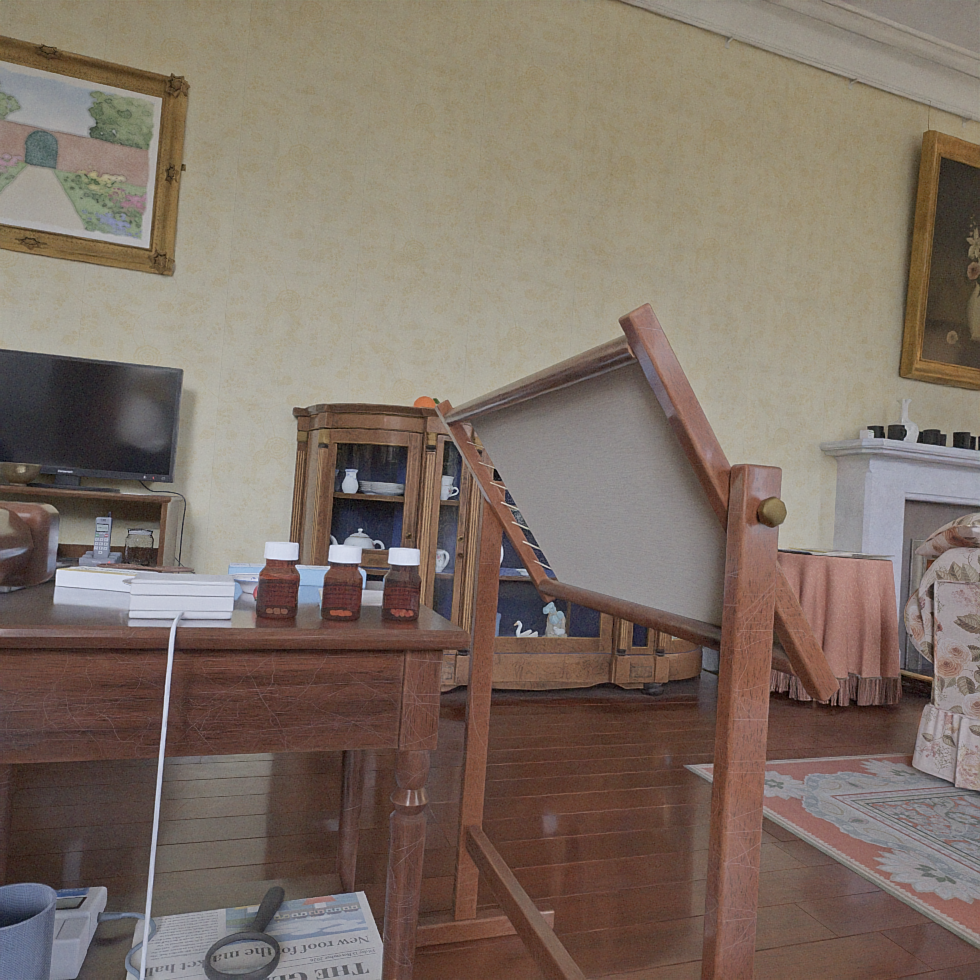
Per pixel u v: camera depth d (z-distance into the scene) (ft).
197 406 9.636
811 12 12.523
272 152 9.984
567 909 4.426
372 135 10.445
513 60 11.181
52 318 9.087
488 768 6.769
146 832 5.035
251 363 9.867
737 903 1.930
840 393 13.252
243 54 9.870
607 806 6.067
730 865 1.924
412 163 10.637
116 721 2.115
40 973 2.311
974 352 14.177
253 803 5.633
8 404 8.390
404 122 10.603
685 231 12.183
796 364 12.927
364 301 10.384
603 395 2.467
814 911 4.607
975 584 7.002
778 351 12.798
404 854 2.379
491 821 5.610
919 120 13.959
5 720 2.023
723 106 12.461
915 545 13.524
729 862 1.923
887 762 7.756
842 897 4.812
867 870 5.194
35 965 2.288
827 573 10.387
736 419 12.489
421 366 10.653
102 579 2.737
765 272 12.721
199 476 9.636
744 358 12.556
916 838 5.817
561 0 11.461
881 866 5.273
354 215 10.349
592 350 2.244
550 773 6.753
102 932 2.908
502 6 11.129
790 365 12.883
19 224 8.912
